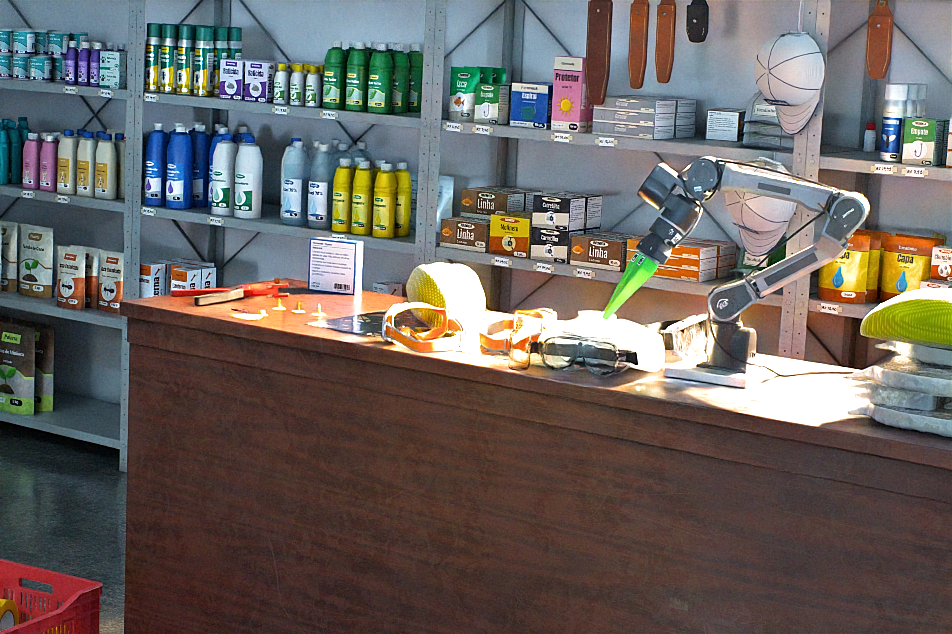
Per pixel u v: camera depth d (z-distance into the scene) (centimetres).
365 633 390.4
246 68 589.3
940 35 503.0
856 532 326.3
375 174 575.0
